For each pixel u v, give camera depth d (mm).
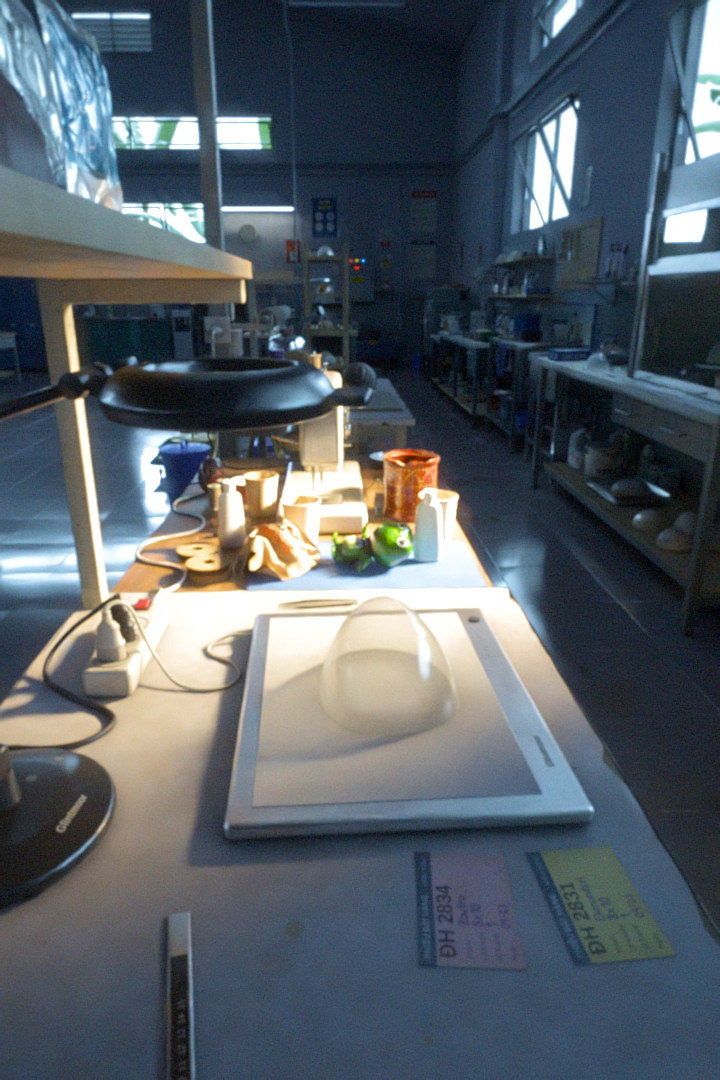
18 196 232
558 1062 428
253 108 10934
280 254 11644
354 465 1865
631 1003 463
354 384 2964
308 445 1460
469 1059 430
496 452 5797
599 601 2996
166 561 1341
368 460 2146
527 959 494
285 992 471
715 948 502
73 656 909
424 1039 441
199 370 501
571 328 5668
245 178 11254
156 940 509
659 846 594
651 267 3087
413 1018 454
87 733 749
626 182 4782
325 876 565
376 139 11125
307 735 708
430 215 11507
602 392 4666
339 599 1056
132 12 10524
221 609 1042
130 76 10745
